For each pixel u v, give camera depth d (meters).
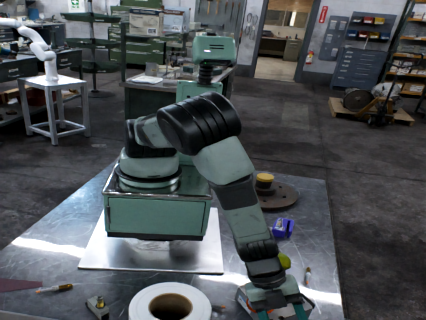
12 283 0.890
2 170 3.060
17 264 0.954
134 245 1.042
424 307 1.968
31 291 0.872
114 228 0.976
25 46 4.118
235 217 0.643
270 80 7.954
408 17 6.554
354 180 3.428
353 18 7.092
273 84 7.552
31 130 3.728
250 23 7.501
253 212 0.638
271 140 4.296
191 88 0.956
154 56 7.617
